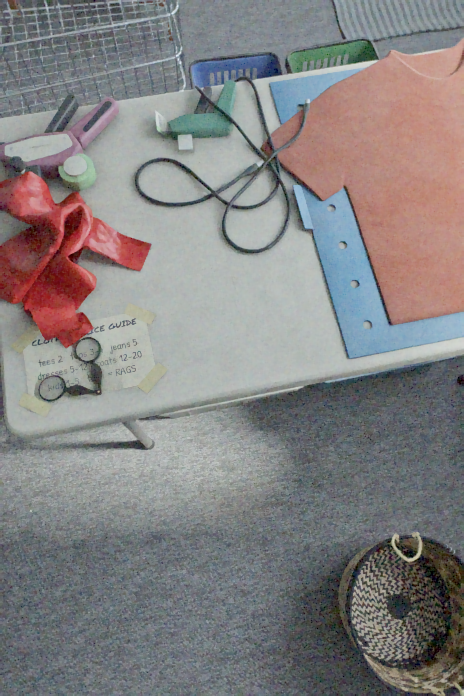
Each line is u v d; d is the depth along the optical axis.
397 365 0.859
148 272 0.885
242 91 1.012
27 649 1.355
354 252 0.897
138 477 1.495
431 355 0.846
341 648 1.362
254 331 0.853
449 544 1.446
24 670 1.340
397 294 0.867
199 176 0.949
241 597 1.398
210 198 0.934
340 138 0.968
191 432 1.538
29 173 0.875
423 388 1.588
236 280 0.882
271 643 1.364
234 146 0.970
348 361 0.838
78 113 0.991
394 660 1.351
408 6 2.084
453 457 1.522
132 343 0.843
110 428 1.540
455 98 1.000
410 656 1.355
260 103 0.995
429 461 1.518
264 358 0.838
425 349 0.845
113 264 0.890
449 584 1.374
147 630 1.371
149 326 0.854
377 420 1.555
